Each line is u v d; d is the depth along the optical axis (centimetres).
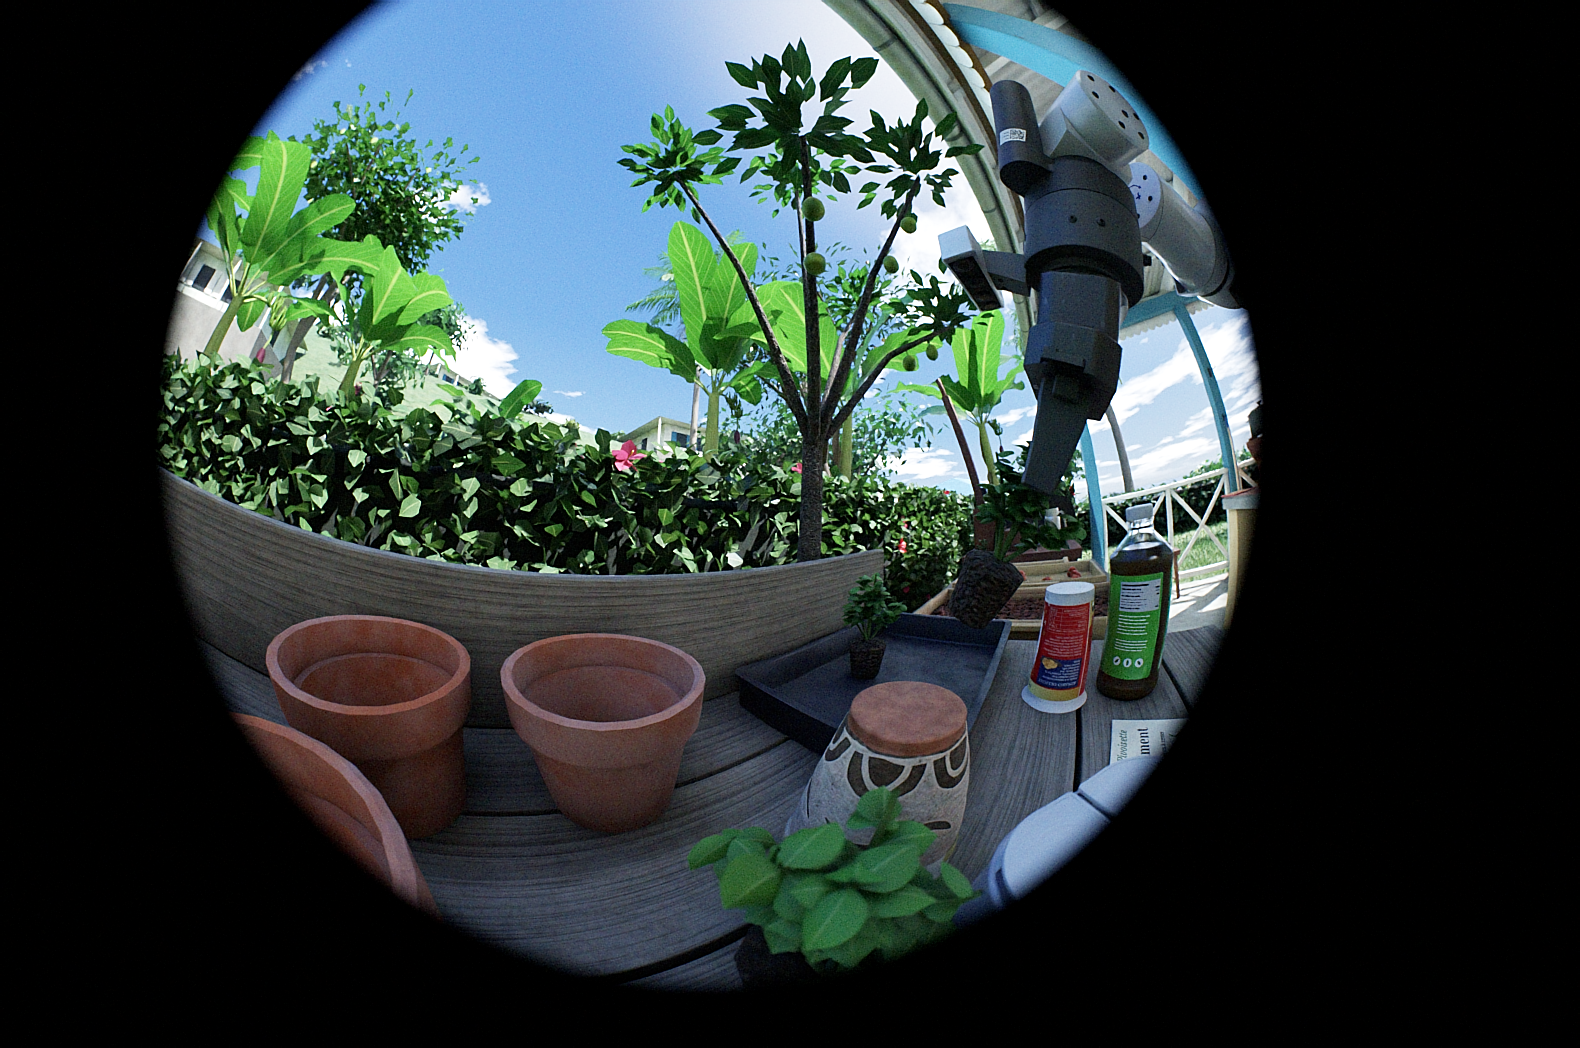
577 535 81.2
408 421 61.7
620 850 6.2
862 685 23.9
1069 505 103.0
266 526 6.7
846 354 70.0
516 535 71.8
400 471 54.9
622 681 17.2
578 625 20.2
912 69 48.3
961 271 14.5
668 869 5.3
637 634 22.5
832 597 36.2
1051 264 9.0
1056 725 7.0
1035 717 9.3
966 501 283.3
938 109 61.6
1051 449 9.5
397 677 9.3
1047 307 9.0
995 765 7.3
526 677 13.0
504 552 68.8
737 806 10.2
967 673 20.0
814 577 35.0
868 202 70.1
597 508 86.3
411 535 54.9
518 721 8.5
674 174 70.2
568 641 17.2
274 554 6.7
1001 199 88.0
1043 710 9.3
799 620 32.3
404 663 10.1
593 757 7.9
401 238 473.8
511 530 71.3
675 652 17.3
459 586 16.1
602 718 15.5
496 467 77.6
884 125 44.5
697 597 26.3
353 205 119.9
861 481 149.6
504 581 18.1
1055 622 12.4
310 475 36.6
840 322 135.4
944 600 63.7
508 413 517.7
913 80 53.2
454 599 15.6
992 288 14.9
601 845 6.3
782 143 42.3
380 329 225.0
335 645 6.7
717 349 385.6
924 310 82.0
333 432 41.3
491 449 64.9
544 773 8.4
